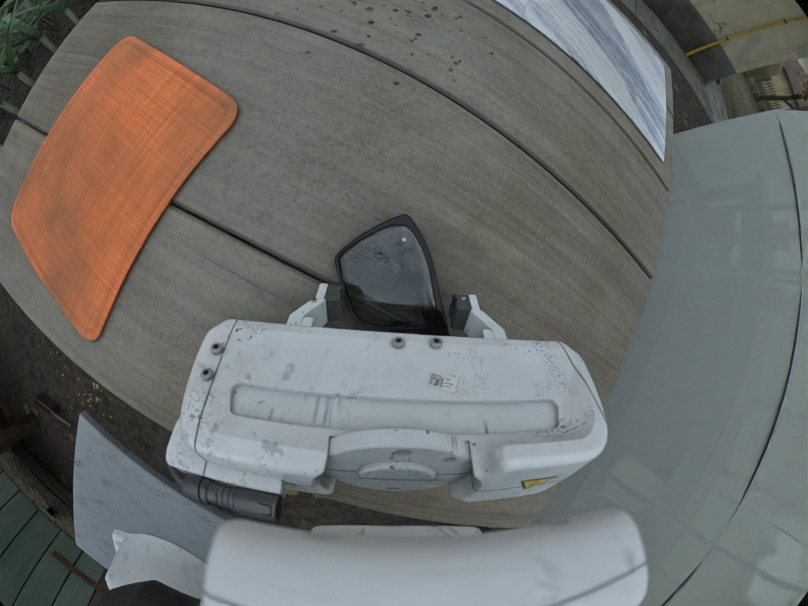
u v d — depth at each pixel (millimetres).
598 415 110
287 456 95
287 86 174
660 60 273
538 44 216
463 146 209
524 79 216
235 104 163
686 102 1404
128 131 142
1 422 475
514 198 224
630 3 1197
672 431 717
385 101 192
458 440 100
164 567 172
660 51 1300
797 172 315
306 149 184
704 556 327
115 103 132
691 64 1493
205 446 91
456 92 203
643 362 976
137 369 169
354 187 195
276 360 126
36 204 117
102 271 151
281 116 176
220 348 123
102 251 149
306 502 983
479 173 215
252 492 92
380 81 189
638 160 262
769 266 489
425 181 206
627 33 248
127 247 155
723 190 747
